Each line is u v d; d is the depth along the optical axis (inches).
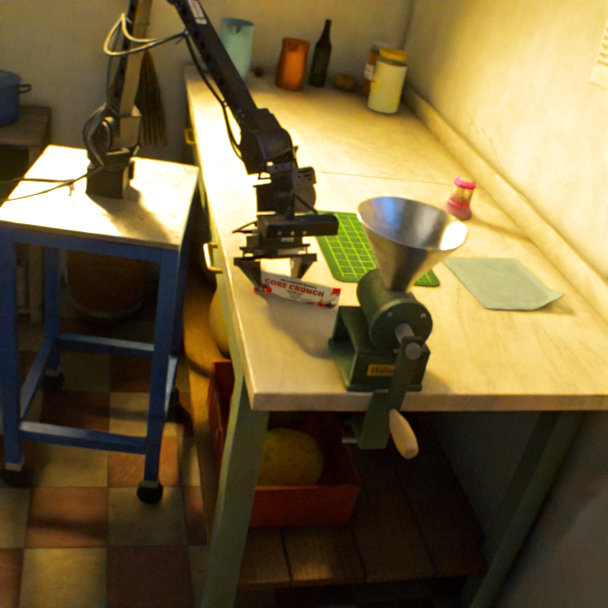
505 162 74.45
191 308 95.24
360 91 100.76
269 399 42.40
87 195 65.75
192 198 72.12
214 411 74.48
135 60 59.29
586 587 58.49
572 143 63.42
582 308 58.08
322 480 73.11
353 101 95.86
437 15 91.59
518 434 69.94
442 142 87.00
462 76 84.40
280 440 68.23
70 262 97.24
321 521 68.06
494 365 48.77
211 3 94.25
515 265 62.19
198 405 79.59
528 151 70.32
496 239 66.39
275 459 67.09
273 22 97.20
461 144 82.21
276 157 49.44
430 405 45.30
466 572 67.28
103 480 78.15
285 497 65.35
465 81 83.63
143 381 93.28
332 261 56.74
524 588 67.27
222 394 80.75
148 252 61.50
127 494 77.16
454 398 45.41
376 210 42.98
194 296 97.79
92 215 62.70
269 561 63.82
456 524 71.52
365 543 67.50
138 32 57.73
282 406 42.88
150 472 74.01
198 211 109.55
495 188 74.53
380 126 88.71
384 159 78.91
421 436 81.95
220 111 82.75
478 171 78.15
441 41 90.22
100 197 65.87
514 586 68.94
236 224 59.40
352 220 63.79
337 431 73.24
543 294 58.59
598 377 49.84
